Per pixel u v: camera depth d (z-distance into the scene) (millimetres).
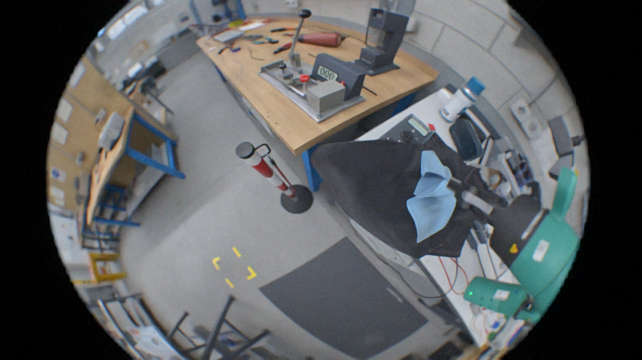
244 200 1197
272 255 1062
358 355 655
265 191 1221
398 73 450
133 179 1005
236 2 716
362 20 450
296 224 1142
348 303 920
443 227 262
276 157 1313
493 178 280
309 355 678
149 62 1545
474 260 239
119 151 437
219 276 976
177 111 1601
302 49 505
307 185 1236
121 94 404
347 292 957
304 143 343
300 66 427
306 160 569
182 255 1009
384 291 943
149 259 930
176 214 1138
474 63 245
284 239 1105
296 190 1180
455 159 313
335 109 360
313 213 1168
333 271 1020
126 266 790
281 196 1185
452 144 349
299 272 1018
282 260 1051
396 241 287
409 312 837
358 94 371
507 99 214
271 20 780
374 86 412
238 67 471
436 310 600
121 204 971
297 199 1127
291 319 862
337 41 466
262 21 784
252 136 1387
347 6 399
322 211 1173
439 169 251
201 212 1156
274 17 759
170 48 1707
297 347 727
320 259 1053
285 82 359
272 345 633
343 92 327
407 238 264
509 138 297
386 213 288
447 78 415
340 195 417
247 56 506
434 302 704
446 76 411
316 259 1053
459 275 231
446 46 288
